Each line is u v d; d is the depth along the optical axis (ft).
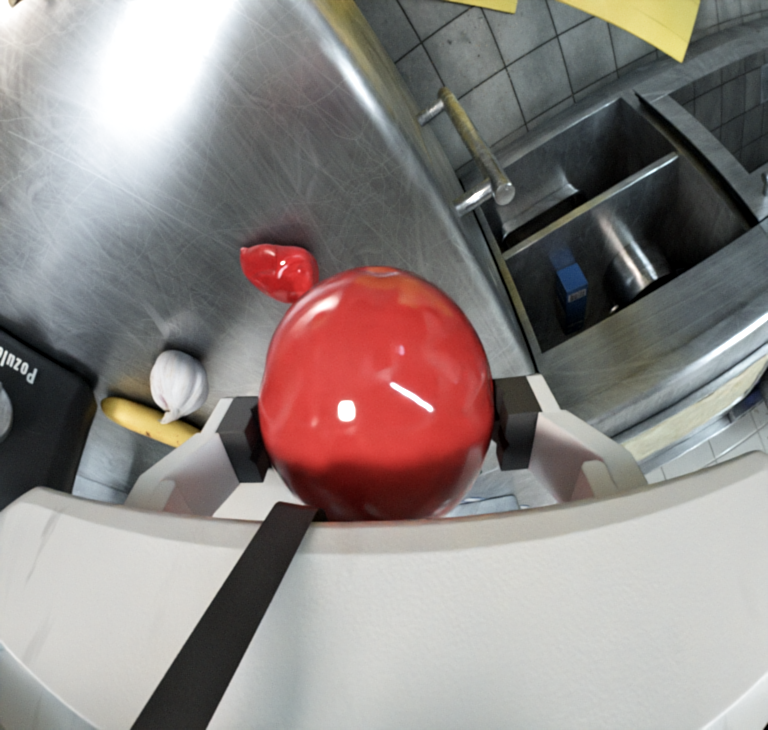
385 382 0.231
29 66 0.276
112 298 0.681
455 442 0.245
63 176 0.443
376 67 0.850
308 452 0.246
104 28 0.302
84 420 0.804
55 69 0.306
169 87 0.405
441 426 0.238
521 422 0.268
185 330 0.805
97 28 0.296
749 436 2.411
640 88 2.268
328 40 0.413
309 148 0.531
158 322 0.767
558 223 2.582
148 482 0.236
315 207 0.617
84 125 0.396
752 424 2.419
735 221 1.598
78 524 0.171
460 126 1.212
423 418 0.234
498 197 1.001
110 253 0.594
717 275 1.538
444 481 0.251
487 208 3.459
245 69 0.417
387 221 0.662
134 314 0.732
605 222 2.554
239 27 0.370
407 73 2.859
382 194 0.616
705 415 2.000
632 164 2.979
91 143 0.423
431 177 0.626
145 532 0.170
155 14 0.319
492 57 2.767
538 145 2.940
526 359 1.173
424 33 2.584
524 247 2.713
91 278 0.625
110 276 0.636
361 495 0.245
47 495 0.192
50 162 0.413
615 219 2.533
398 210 0.646
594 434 0.229
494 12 2.437
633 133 2.633
